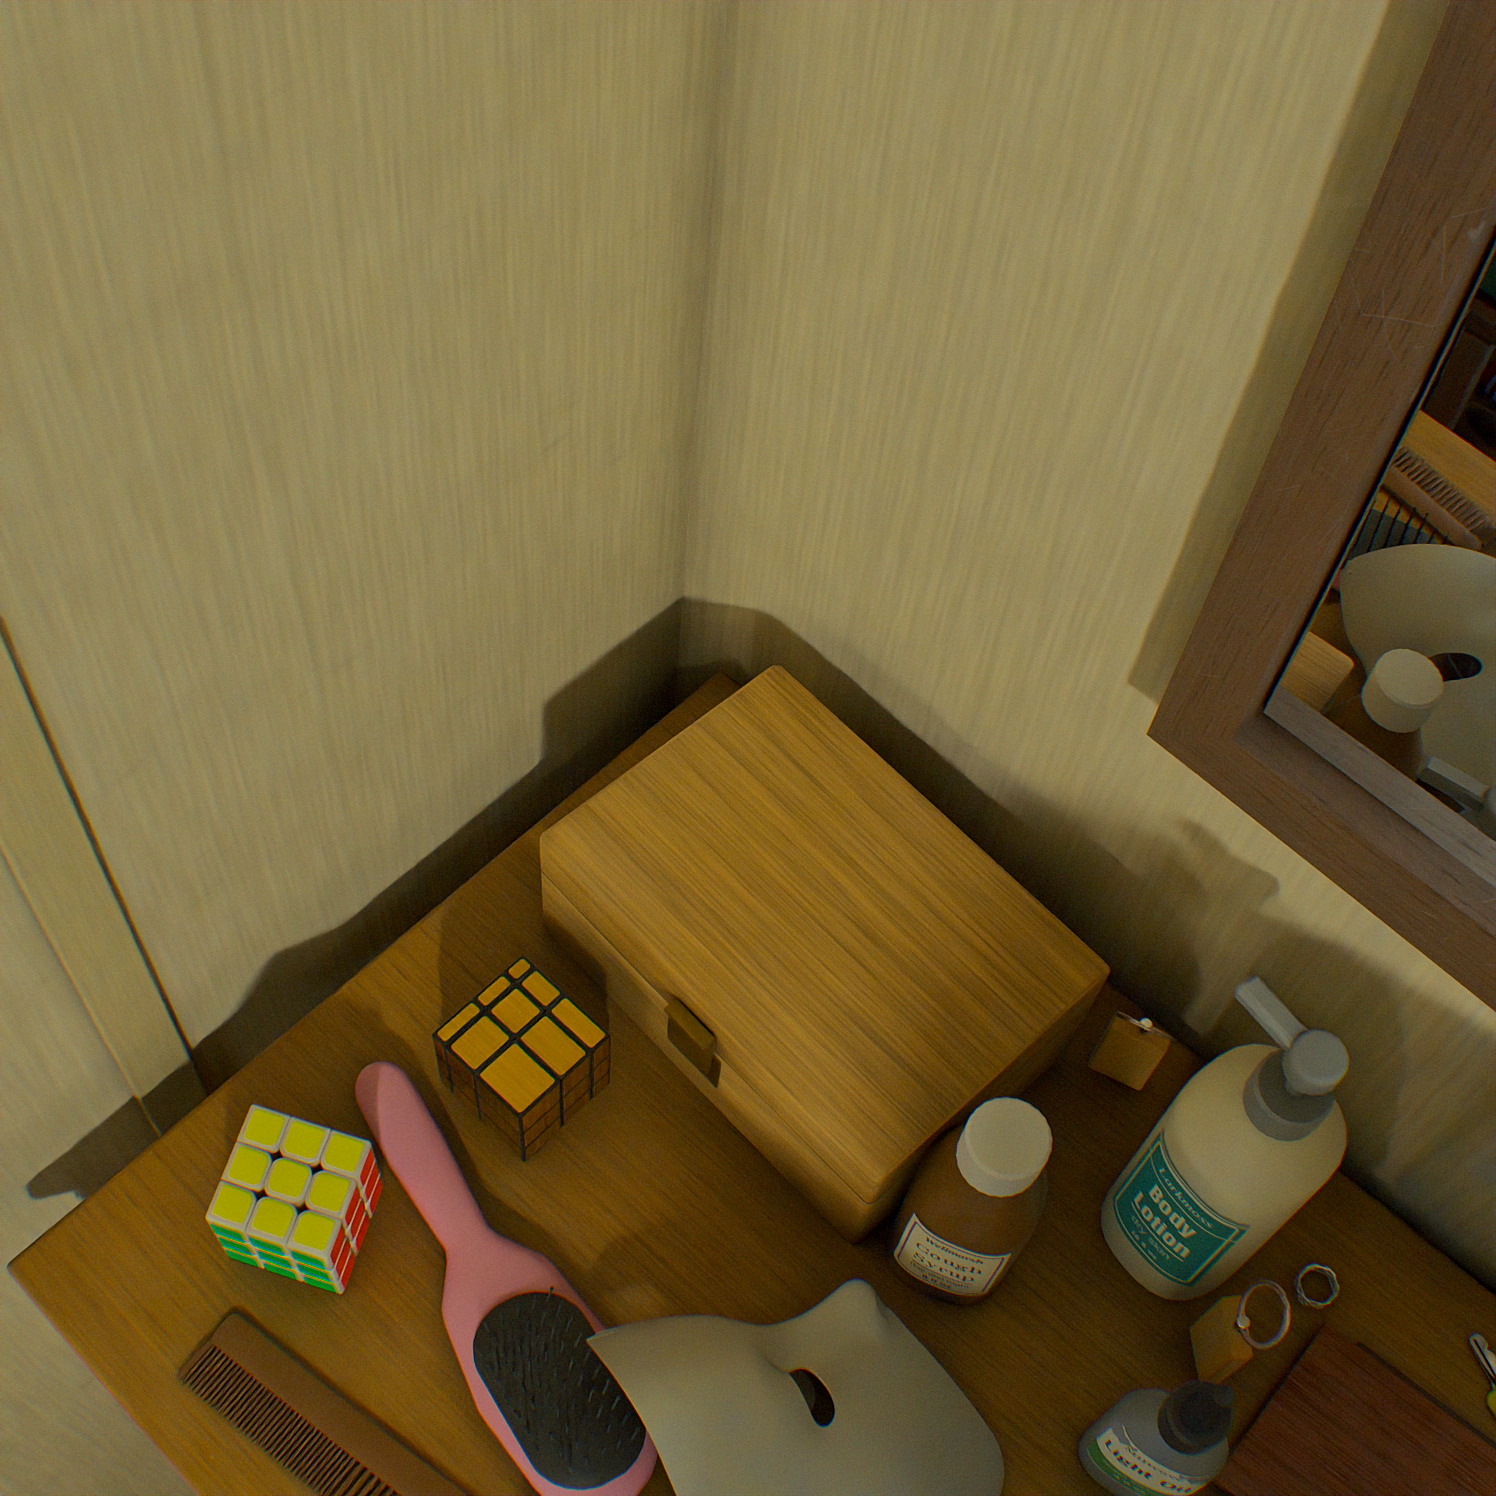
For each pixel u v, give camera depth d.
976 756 0.903
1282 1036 0.684
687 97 0.728
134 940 0.786
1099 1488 0.769
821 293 0.775
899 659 0.901
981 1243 0.749
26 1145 0.829
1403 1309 0.822
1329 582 0.662
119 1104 0.876
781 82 0.712
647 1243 0.824
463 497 0.787
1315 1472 0.767
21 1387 0.985
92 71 0.494
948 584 0.835
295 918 0.902
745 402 0.864
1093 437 0.708
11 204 0.501
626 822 0.849
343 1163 0.778
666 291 0.809
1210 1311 0.786
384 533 0.757
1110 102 0.602
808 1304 0.812
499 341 0.735
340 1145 0.782
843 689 0.956
